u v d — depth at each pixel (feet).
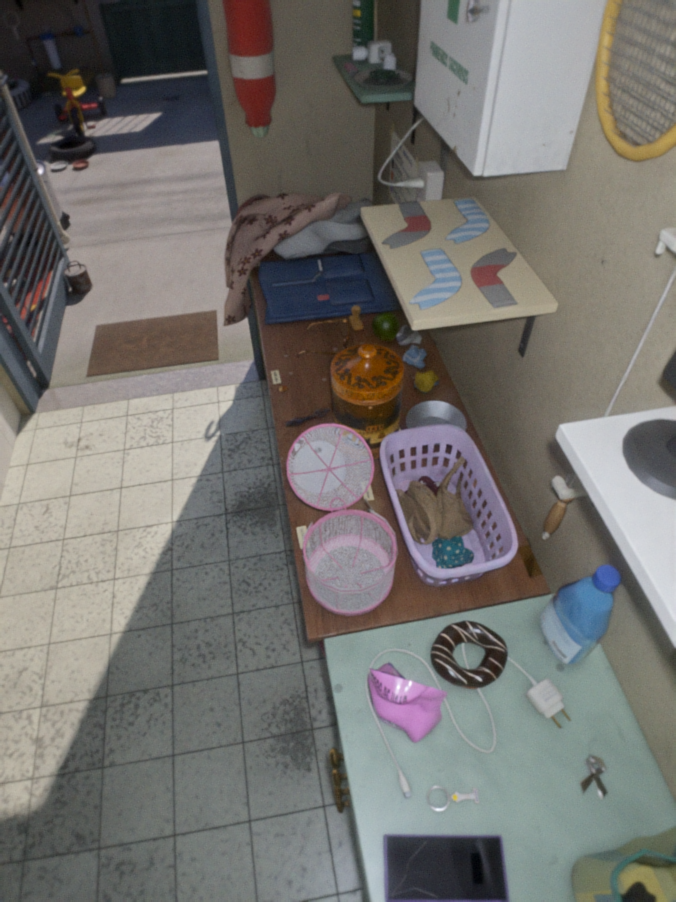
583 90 2.250
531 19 2.017
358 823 2.363
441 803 2.405
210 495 6.850
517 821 2.348
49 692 5.328
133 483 6.995
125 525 6.589
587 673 2.756
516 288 2.850
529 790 2.426
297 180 6.083
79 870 4.371
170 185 12.592
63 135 14.997
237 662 5.507
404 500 3.574
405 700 2.296
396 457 3.651
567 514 3.024
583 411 2.715
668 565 1.411
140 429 7.601
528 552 3.432
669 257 1.979
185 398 7.977
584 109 2.308
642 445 1.621
